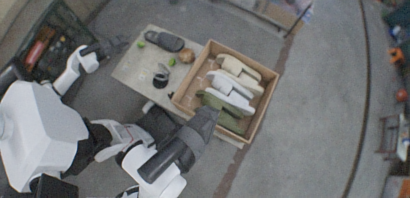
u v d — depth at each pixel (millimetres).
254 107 884
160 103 872
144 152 281
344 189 1501
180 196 1449
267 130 1633
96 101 1610
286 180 1522
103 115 1581
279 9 1680
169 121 1417
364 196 1470
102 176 1436
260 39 1876
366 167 1570
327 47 1942
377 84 1894
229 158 1555
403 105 1872
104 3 1901
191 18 1897
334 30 2047
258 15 1957
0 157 163
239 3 1824
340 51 1953
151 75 905
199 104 873
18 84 221
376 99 1824
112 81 1670
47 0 764
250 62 811
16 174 165
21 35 684
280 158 1573
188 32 1845
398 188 1149
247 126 859
